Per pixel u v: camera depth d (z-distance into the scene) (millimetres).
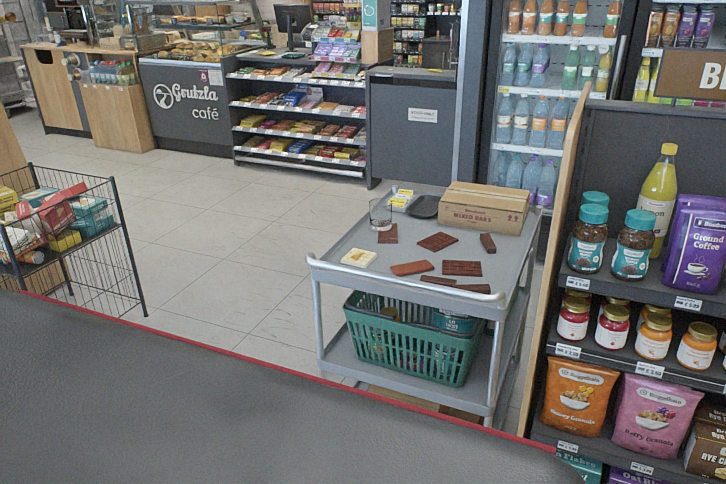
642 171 1439
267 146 4947
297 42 5129
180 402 125
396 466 108
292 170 4949
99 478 107
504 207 1859
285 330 2831
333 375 2521
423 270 1667
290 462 109
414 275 1655
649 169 1430
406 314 1985
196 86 4996
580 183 1518
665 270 1371
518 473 106
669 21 2607
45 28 8137
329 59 4338
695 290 1286
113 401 125
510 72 3024
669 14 2598
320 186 4593
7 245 2173
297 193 4466
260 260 3490
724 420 1421
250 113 5103
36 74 5767
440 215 1951
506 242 1833
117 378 132
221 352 152
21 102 7250
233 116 4879
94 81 5308
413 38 6226
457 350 1621
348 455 111
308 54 4776
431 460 109
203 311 2997
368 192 4459
